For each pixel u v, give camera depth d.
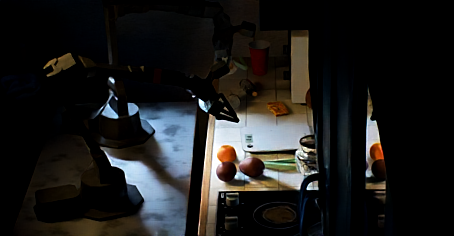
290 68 3.822
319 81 2.096
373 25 0.861
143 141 3.541
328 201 1.787
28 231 3.085
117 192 3.154
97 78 4.278
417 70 0.781
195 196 3.943
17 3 4.158
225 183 3.335
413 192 0.628
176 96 4.301
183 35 4.194
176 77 3.110
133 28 4.187
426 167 0.654
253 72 4.059
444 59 0.797
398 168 0.654
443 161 0.660
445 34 0.840
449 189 0.630
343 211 1.421
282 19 2.625
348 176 1.320
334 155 1.713
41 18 4.180
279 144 3.513
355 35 1.202
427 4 0.900
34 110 4.106
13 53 4.036
